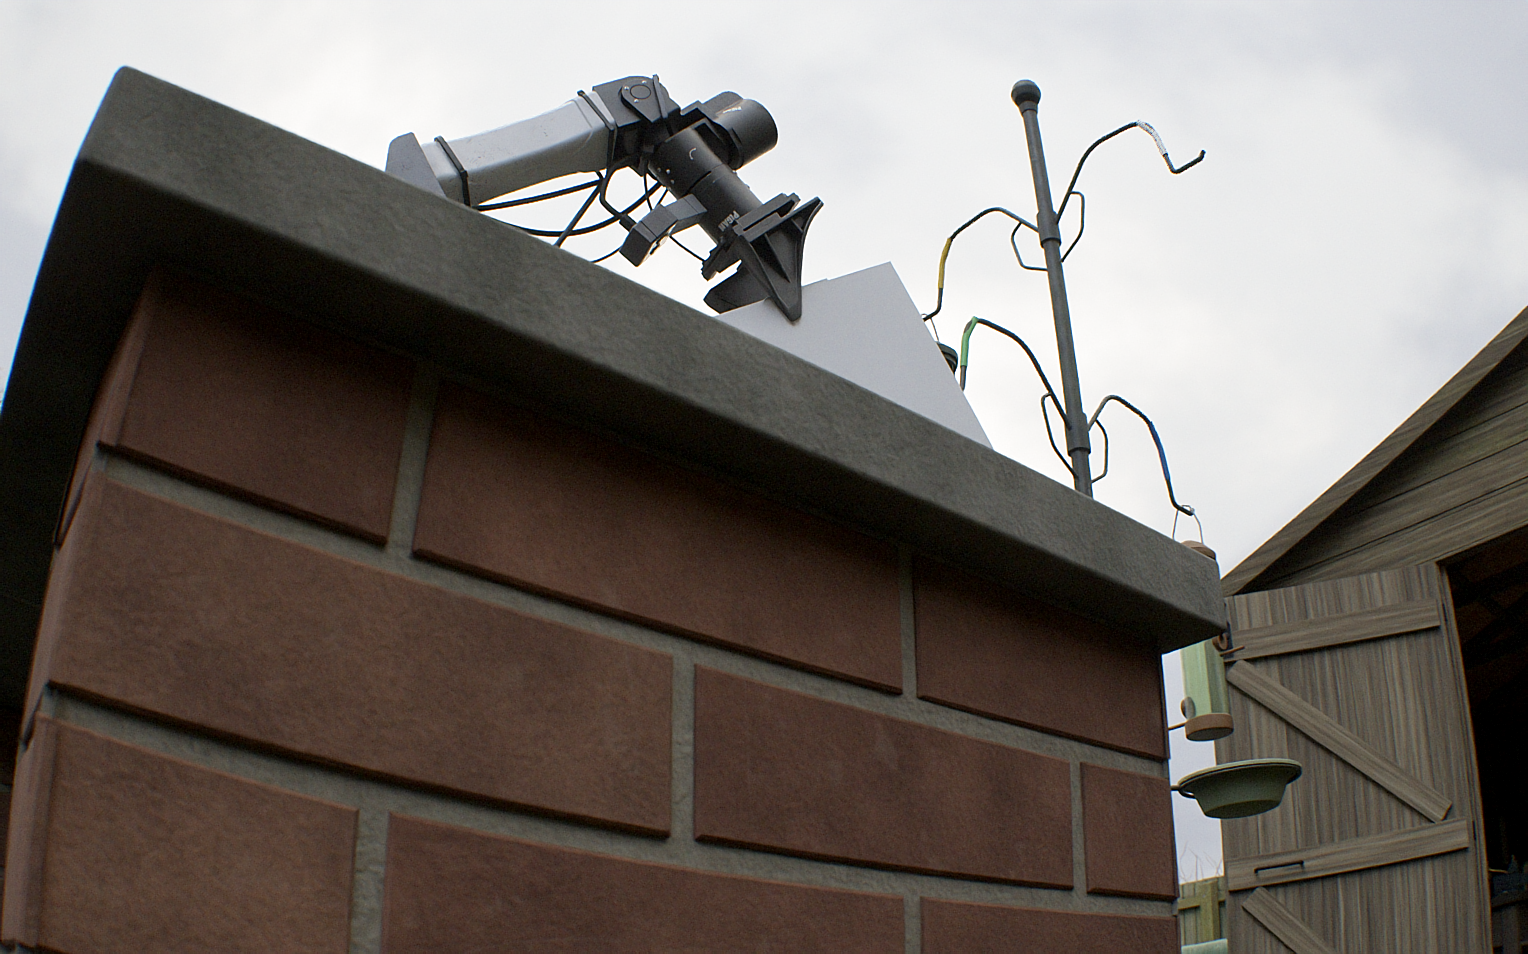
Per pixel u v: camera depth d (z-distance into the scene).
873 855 0.463
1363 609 3.436
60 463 0.477
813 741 0.464
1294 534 3.816
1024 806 0.531
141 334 0.335
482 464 0.409
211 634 0.323
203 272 0.361
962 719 0.527
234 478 0.345
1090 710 0.589
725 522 0.473
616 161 1.130
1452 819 3.057
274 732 0.326
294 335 0.374
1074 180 1.823
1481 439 3.417
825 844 0.449
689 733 0.430
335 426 0.375
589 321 0.423
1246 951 3.148
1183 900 8.035
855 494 0.501
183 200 0.330
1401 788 3.163
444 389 0.409
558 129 1.078
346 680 0.348
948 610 0.542
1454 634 3.355
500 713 0.380
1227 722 1.633
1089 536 0.585
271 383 0.363
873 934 0.449
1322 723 3.341
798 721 0.462
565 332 0.414
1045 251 1.816
